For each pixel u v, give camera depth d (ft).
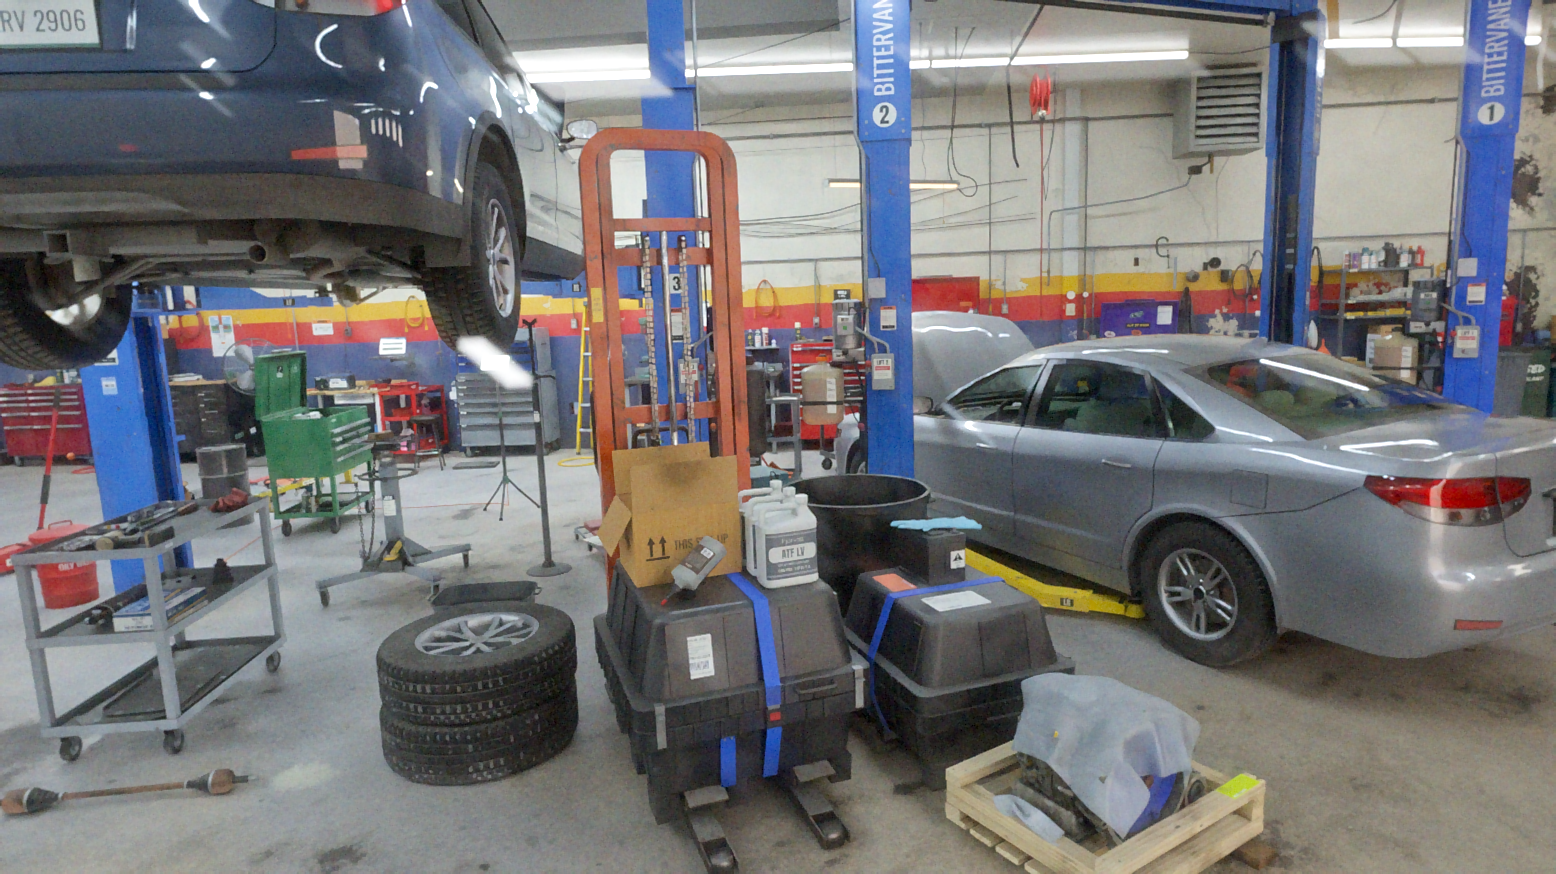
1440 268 31.996
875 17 15.471
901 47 15.477
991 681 10.058
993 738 10.362
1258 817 8.954
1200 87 29.973
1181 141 30.270
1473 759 10.447
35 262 11.196
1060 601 15.430
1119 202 32.622
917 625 10.171
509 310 12.186
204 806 10.442
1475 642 10.711
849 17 22.917
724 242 11.837
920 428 19.242
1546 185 31.271
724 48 25.302
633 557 9.887
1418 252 30.800
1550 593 10.845
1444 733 11.064
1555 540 11.117
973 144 32.764
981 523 17.665
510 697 10.673
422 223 9.077
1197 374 14.024
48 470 21.429
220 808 10.386
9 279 10.352
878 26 15.486
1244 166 32.054
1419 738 10.966
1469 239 18.227
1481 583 10.448
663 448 10.944
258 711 12.918
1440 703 11.844
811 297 34.148
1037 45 26.183
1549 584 10.798
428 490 28.554
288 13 8.093
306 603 17.718
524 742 10.856
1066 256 32.797
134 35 7.874
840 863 8.957
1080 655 13.824
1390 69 30.838
